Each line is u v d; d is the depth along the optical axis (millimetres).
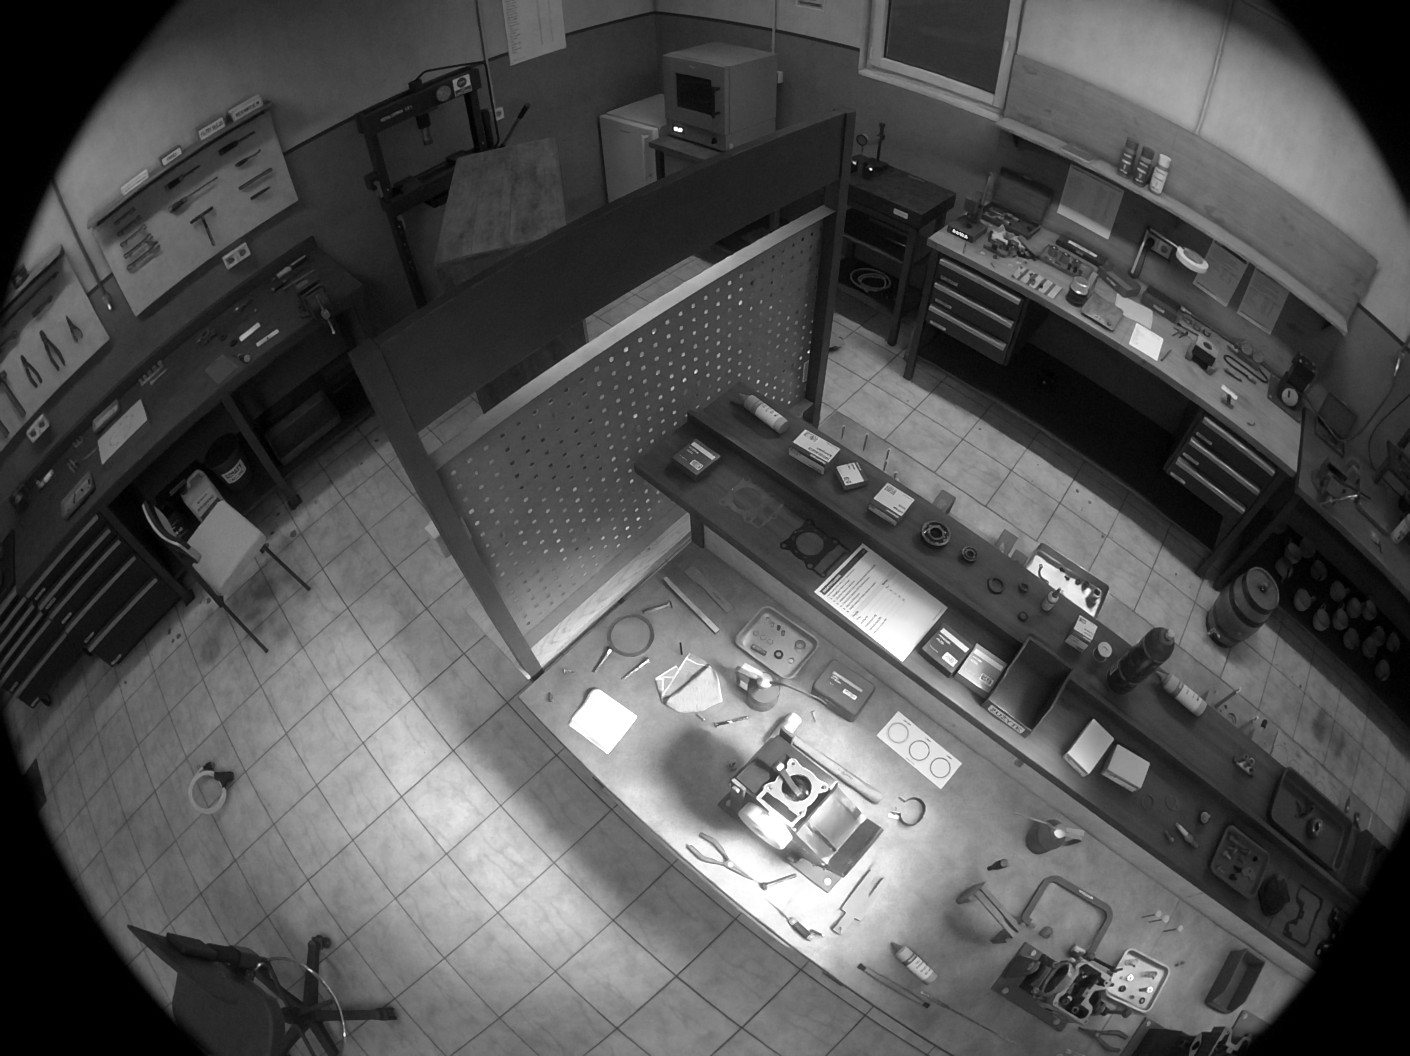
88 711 2251
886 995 1158
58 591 1927
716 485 1398
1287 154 1744
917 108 3054
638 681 1628
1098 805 977
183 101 1849
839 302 3959
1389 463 1783
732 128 3448
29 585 1734
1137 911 1201
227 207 2401
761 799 1194
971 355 3422
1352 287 1809
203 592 2744
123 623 2357
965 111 2873
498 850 2148
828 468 1416
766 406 1486
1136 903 1214
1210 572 2801
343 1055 1547
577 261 1022
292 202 2706
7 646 1814
